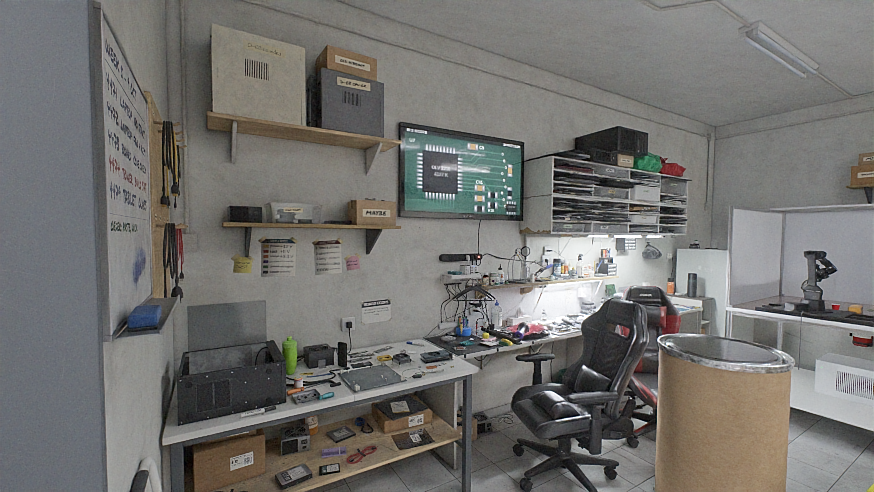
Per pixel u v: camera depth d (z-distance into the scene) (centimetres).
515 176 299.0
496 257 301.4
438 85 268.5
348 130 211.9
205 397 149.0
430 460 246.6
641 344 209.4
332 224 206.0
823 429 289.5
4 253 56.9
